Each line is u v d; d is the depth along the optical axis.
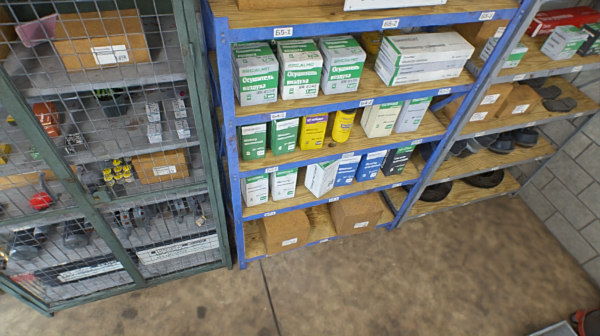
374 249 2.570
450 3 1.304
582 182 2.503
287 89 1.363
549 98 2.243
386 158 2.095
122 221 1.780
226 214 2.653
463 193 2.828
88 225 1.771
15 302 2.108
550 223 2.800
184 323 2.116
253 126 1.454
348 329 2.180
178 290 2.243
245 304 2.224
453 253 2.609
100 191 1.396
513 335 2.249
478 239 2.712
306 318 2.201
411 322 2.244
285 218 2.189
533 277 2.538
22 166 1.248
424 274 2.475
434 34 1.561
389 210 2.647
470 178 2.768
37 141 1.127
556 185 2.692
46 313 2.014
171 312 2.151
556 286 2.507
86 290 2.068
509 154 2.514
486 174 2.918
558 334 2.142
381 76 1.560
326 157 1.687
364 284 2.385
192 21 0.993
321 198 2.000
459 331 2.235
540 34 1.952
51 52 1.170
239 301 2.233
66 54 0.967
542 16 1.942
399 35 1.683
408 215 2.632
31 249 1.552
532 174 2.825
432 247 2.627
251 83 1.279
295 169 1.789
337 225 2.436
